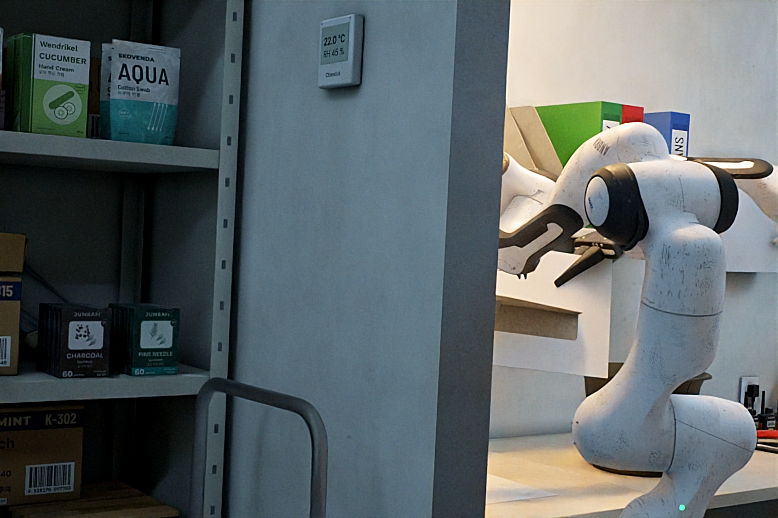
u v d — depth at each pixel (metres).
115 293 2.469
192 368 2.202
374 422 1.773
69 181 2.400
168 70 2.084
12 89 1.956
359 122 1.828
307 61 1.962
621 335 3.371
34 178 2.358
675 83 3.455
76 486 2.156
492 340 1.702
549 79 3.161
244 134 2.138
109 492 2.232
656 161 1.607
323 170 1.912
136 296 2.463
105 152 1.975
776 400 3.809
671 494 1.605
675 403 1.607
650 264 1.560
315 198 1.930
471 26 1.652
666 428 1.581
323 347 1.897
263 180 2.075
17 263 1.971
